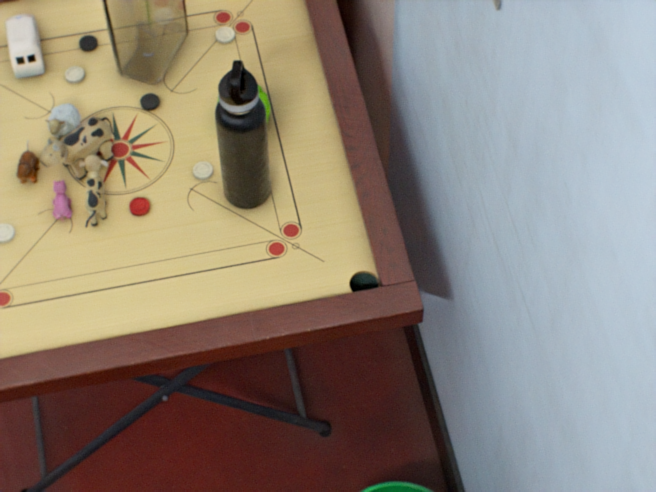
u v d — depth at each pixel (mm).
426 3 2260
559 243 1758
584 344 1729
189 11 2599
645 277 1470
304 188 2400
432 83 2320
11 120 2478
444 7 2143
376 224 2339
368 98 2963
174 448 2833
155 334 2239
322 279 2310
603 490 1761
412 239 2749
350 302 2265
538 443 2046
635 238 1479
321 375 2911
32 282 2312
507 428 2226
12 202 2391
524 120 1816
